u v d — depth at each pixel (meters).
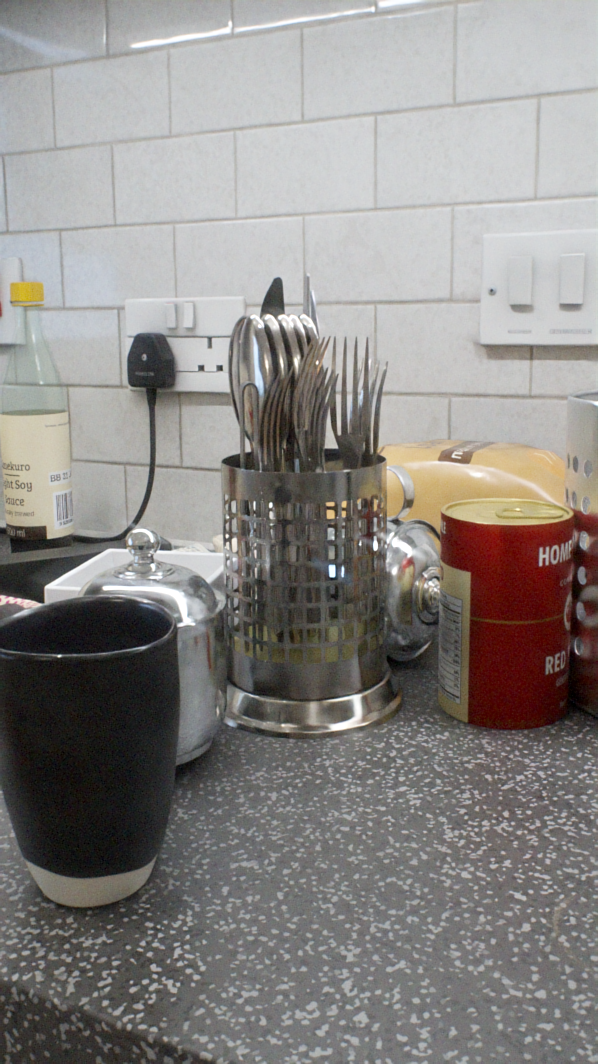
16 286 0.908
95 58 0.984
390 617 0.643
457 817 0.465
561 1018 0.331
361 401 0.573
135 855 0.393
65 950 0.370
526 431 0.850
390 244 0.878
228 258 0.953
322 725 0.557
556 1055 0.315
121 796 0.380
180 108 0.950
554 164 0.805
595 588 0.564
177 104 0.951
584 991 0.344
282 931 0.380
